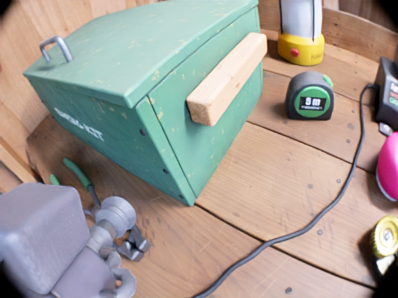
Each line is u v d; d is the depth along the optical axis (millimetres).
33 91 507
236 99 249
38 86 285
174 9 226
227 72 174
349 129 251
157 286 184
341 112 274
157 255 208
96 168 310
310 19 288
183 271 191
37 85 286
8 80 414
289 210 208
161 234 224
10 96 439
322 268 157
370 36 309
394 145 158
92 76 145
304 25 302
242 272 179
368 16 327
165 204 248
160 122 150
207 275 184
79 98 180
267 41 456
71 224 54
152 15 230
